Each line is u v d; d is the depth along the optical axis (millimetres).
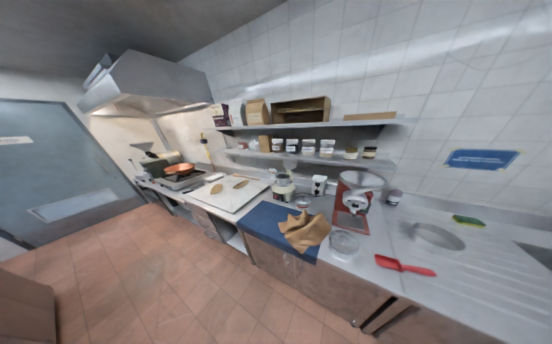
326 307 824
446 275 488
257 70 952
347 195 689
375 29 605
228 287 1056
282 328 830
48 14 709
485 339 373
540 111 512
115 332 848
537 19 435
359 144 872
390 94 686
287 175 1000
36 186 1447
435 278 480
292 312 899
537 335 347
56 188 1550
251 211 904
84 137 1648
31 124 1364
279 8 728
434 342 488
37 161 1426
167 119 1914
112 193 1935
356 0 591
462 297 427
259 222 798
